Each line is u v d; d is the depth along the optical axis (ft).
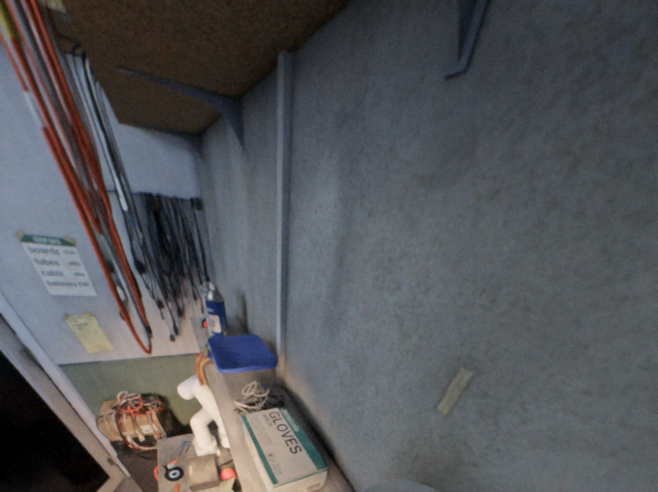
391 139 0.817
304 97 1.160
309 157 1.235
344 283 1.224
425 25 0.653
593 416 0.544
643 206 0.427
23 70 0.606
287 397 2.357
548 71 0.485
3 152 3.072
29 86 0.644
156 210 3.776
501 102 0.557
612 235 0.464
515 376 0.660
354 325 1.232
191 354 5.698
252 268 2.518
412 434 1.052
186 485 4.258
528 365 0.628
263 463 1.461
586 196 0.480
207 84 1.610
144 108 2.312
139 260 4.248
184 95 1.854
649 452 0.486
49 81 0.691
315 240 1.364
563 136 0.488
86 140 1.012
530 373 0.629
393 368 1.060
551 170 0.513
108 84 1.843
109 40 1.254
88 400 5.504
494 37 0.542
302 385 2.052
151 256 4.273
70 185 0.800
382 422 1.216
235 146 2.125
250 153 1.875
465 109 0.619
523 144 0.541
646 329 0.454
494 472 0.773
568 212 0.506
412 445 1.068
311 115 1.146
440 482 0.978
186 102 1.998
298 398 2.214
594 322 0.510
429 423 0.957
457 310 0.756
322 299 1.445
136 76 1.637
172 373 5.831
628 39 0.403
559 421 0.599
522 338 0.626
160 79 1.608
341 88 0.952
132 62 1.452
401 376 1.030
